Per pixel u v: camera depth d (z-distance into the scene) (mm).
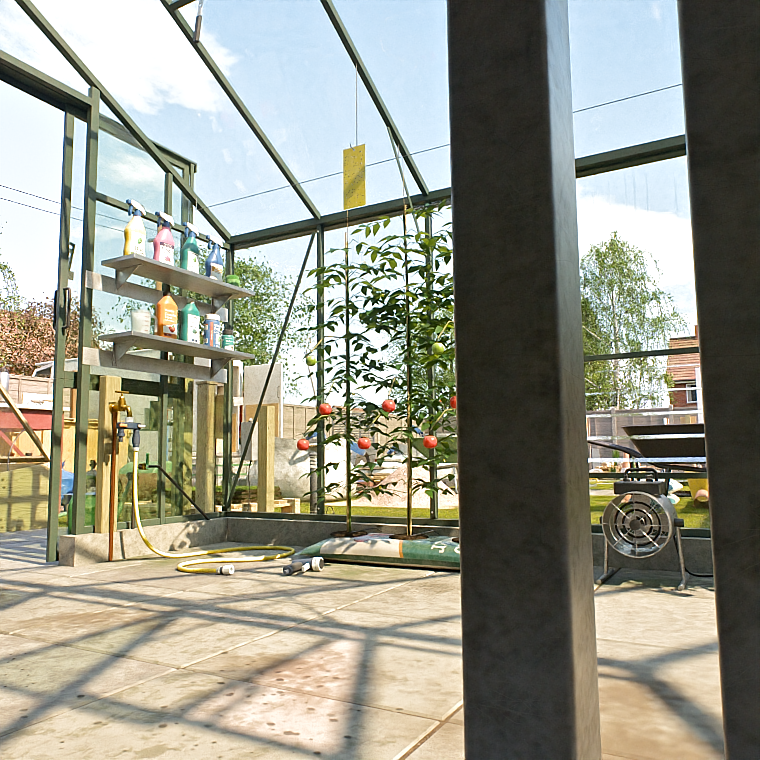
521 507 160
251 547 3126
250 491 4394
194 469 6933
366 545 2641
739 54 145
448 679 1281
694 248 147
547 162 165
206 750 980
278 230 3564
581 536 166
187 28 2670
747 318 140
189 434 3623
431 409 3035
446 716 1107
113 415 2896
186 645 1536
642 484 2217
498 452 164
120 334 2855
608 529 2264
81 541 2725
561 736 151
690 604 1895
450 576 2382
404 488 5977
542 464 158
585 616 165
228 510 3581
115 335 2870
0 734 1051
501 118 171
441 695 1195
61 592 2175
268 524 3349
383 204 3252
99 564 2752
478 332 169
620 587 2150
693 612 1799
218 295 3534
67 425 8028
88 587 2256
